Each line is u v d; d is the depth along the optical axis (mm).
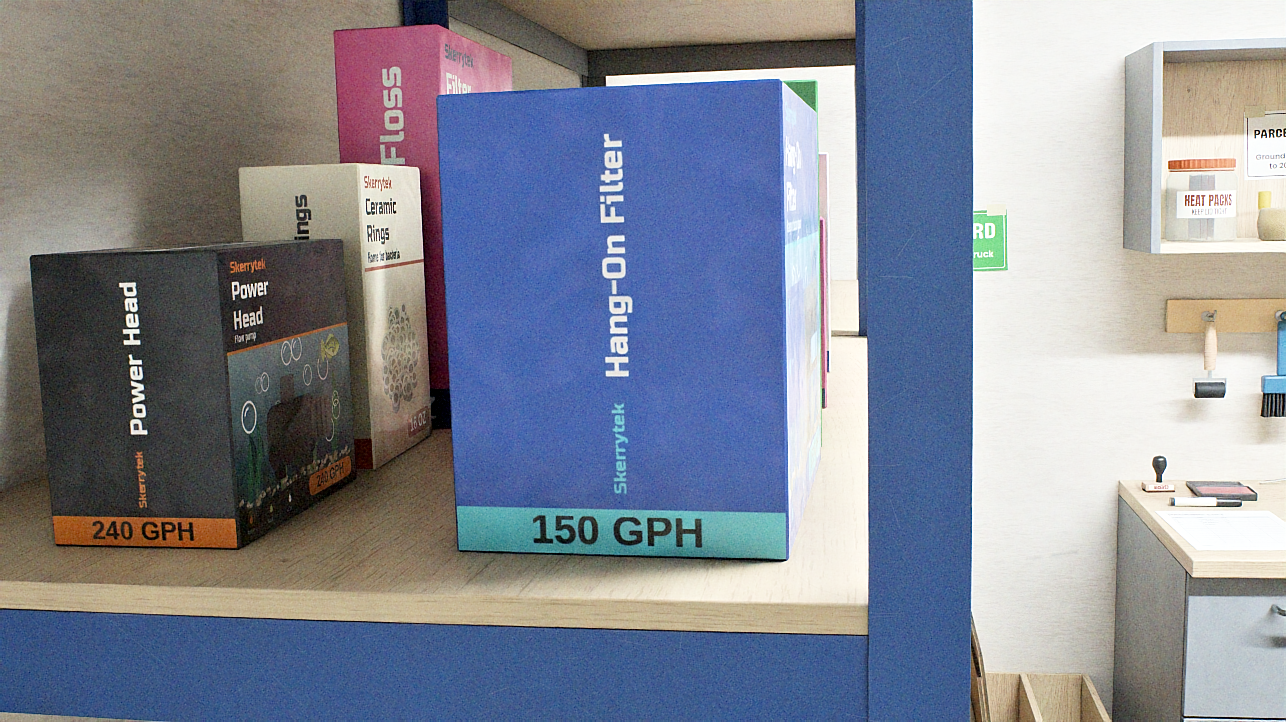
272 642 494
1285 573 2112
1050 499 2776
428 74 807
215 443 545
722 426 508
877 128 431
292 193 695
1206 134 2615
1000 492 2791
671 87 495
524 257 515
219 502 548
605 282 510
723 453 509
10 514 626
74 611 507
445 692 485
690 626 466
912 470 444
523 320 519
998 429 2774
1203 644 2173
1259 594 2147
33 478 722
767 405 503
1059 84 2662
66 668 511
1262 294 2650
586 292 512
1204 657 2176
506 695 481
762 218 494
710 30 1994
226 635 497
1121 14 2624
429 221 820
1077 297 2712
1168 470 2728
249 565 525
